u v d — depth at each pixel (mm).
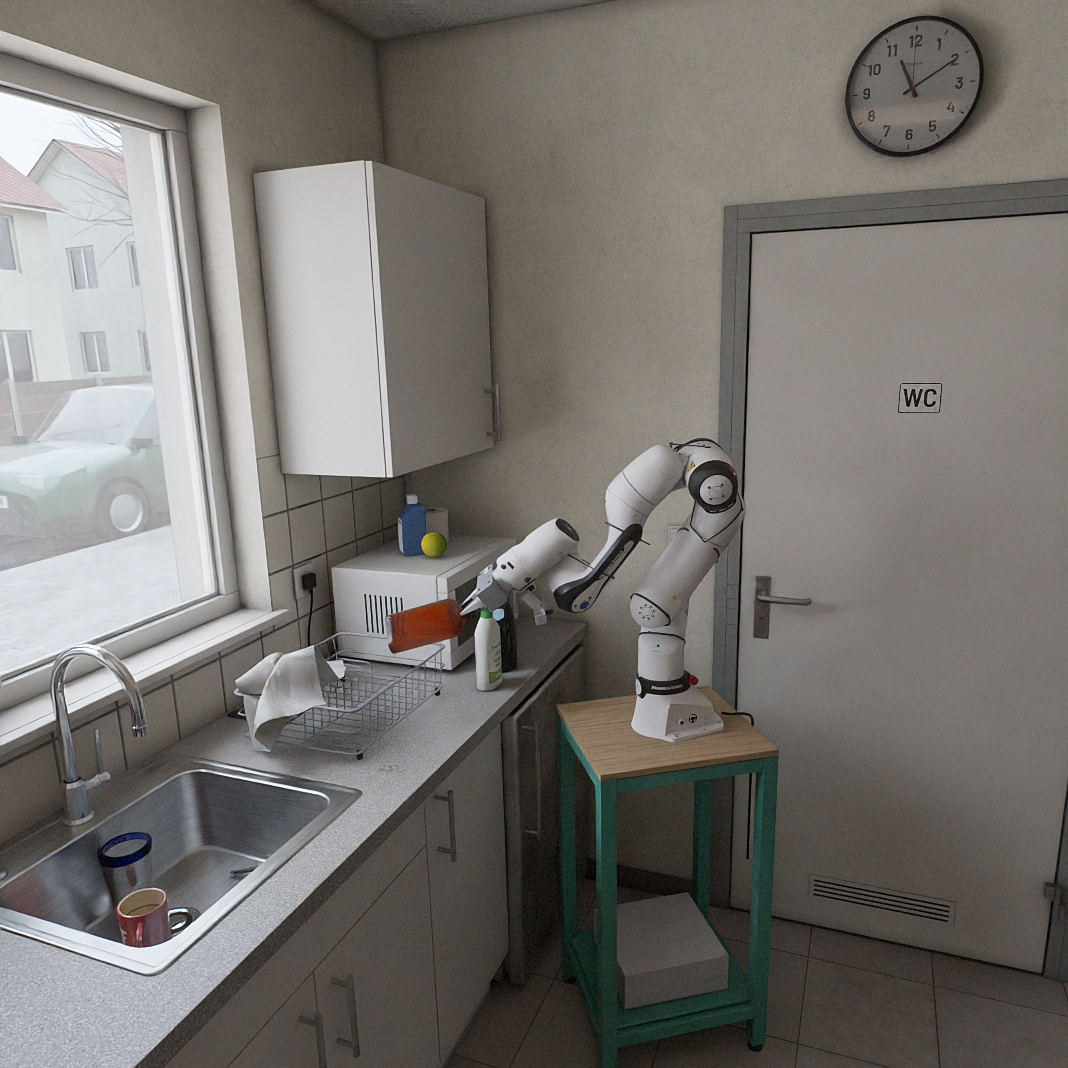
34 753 1581
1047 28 1893
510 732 2158
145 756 1829
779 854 2587
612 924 1959
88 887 1560
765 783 1970
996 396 2094
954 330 2095
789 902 2611
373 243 1947
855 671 2375
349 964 1564
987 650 2236
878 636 2330
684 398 2376
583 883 2835
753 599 2435
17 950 1255
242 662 2098
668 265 2310
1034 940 2364
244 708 1896
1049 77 1912
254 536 2156
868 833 2469
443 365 2274
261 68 2029
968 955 2443
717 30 2135
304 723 1847
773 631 2435
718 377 2329
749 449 2342
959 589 2227
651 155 2261
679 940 2194
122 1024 1112
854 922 2548
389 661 2312
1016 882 2346
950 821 2374
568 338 2459
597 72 2263
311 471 2153
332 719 2002
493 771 2133
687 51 2171
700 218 2252
